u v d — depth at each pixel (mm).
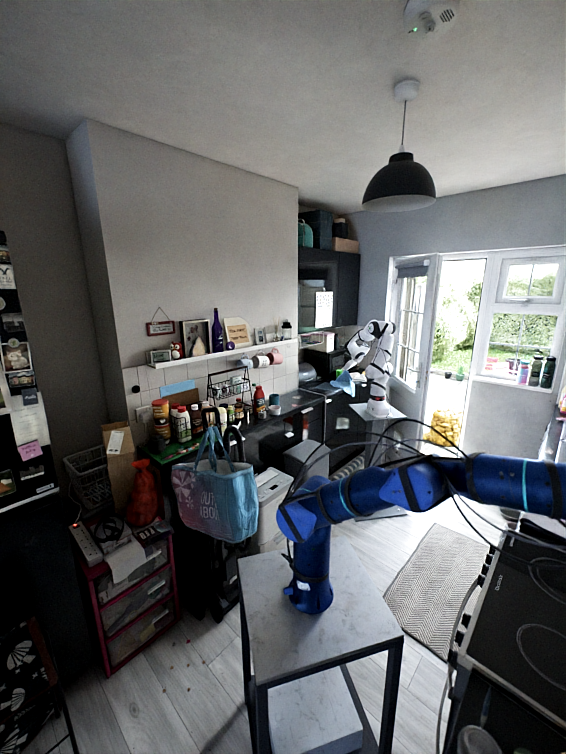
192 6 885
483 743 540
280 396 2724
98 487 1952
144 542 1562
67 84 1221
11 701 1080
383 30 971
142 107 1377
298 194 2688
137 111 1408
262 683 880
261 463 2296
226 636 1723
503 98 1330
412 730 1359
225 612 1806
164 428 1844
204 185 1928
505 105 1382
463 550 2263
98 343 1935
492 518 2580
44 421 1230
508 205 2485
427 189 1222
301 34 984
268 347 2547
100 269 1686
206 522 1472
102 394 2026
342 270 3175
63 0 866
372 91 1273
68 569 1388
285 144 1741
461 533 2426
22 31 970
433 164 2044
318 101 1339
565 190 2258
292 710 1226
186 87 1241
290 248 2550
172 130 1579
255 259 2309
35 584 1305
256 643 966
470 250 2711
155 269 1798
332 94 1291
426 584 2007
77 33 978
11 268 1085
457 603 1888
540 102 1362
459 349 9320
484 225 2612
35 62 1103
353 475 836
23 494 1222
